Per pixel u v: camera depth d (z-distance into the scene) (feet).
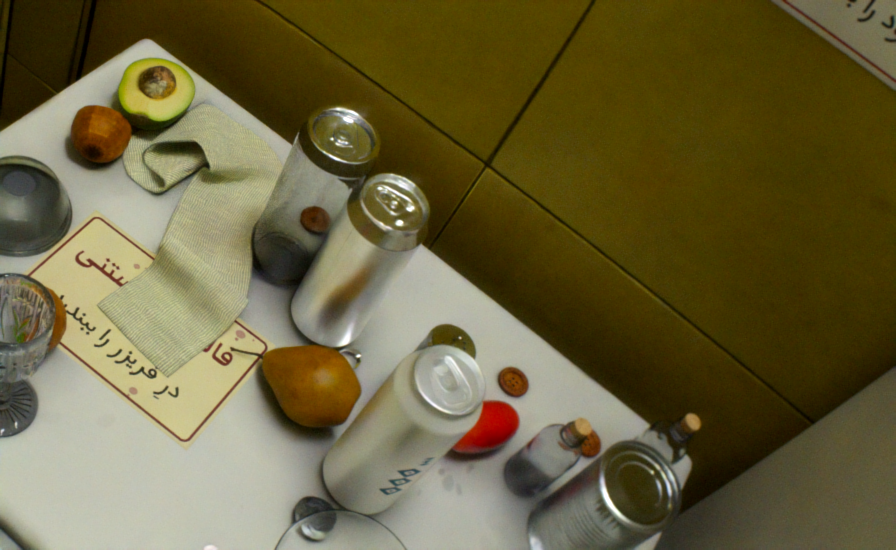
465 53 2.853
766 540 2.303
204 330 2.710
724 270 2.620
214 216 2.961
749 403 2.776
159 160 3.043
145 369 2.611
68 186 2.938
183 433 2.518
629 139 2.628
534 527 2.489
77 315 2.671
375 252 2.395
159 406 2.552
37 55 4.282
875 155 2.146
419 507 2.513
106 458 2.434
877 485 1.950
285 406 2.517
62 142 3.038
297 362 2.517
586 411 2.803
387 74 3.091
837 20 2.054
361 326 2.689
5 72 4.516
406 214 2.405
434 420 2.068
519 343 2.911
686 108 2.458
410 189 2.462
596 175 2.764
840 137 2.191
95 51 4.003
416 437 2.111
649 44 2.439
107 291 2.738
